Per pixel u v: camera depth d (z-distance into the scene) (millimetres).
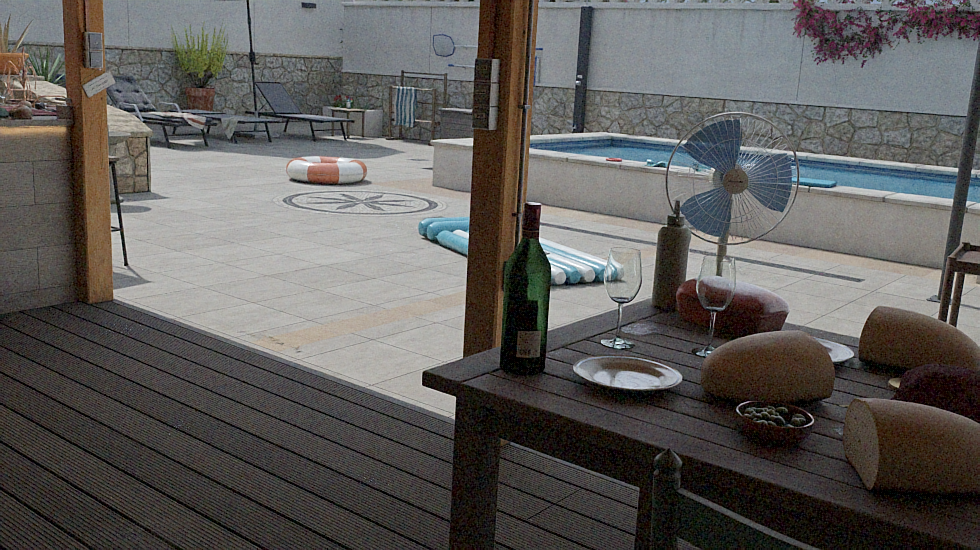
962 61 10296
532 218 1712
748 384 1628
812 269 6686
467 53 14545
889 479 1305
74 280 4836
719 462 1407
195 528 2645
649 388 1664
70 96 4643
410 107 14784
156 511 2732
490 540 1820
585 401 1636
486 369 1775
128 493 2829
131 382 3753
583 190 8821
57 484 2862
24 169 4538
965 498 1332
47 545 2515
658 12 12458
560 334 2031
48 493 2804
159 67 15579
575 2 13270
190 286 5294
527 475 3100
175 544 2554
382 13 15533
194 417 3435
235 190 8940
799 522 1384
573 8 13258
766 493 1351
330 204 8397
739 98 11878
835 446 1494
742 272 6458
